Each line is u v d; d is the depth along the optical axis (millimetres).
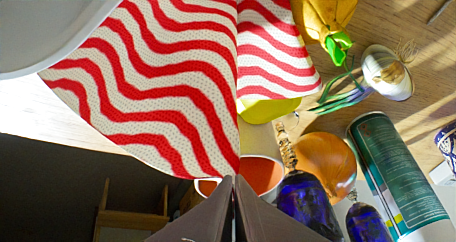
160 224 1737
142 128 144
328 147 325
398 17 287
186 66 157
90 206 1884
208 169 129
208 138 139
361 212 360
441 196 887
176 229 68
